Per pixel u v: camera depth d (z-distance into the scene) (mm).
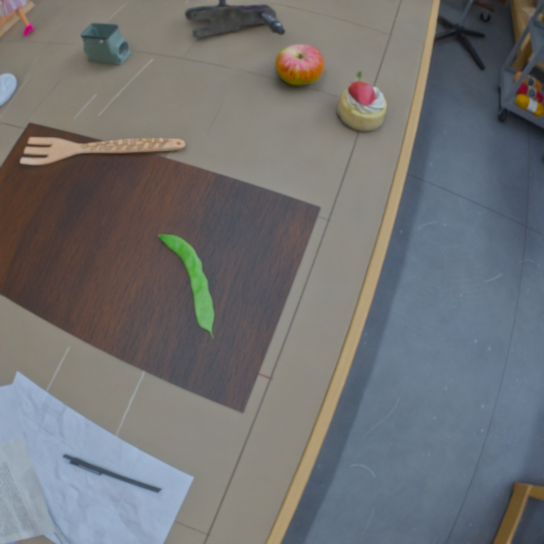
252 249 535
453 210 1561
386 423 1306
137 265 526
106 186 563
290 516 432
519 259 1501
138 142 569
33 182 567
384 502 1215
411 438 1288
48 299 508
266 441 462
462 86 1793
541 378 1345
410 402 1328
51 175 570
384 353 1383
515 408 1311
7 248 531
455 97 1763
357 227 548
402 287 1457
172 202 555
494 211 1567
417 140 1664
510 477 1224
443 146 1661
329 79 633
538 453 1248
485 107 1755
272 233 542
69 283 516
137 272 523
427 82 1786
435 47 1883
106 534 412
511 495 1199
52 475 434
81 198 557
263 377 486
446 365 1368
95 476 438
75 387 474
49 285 515
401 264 1485
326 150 586
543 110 1549
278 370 489
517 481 1216
